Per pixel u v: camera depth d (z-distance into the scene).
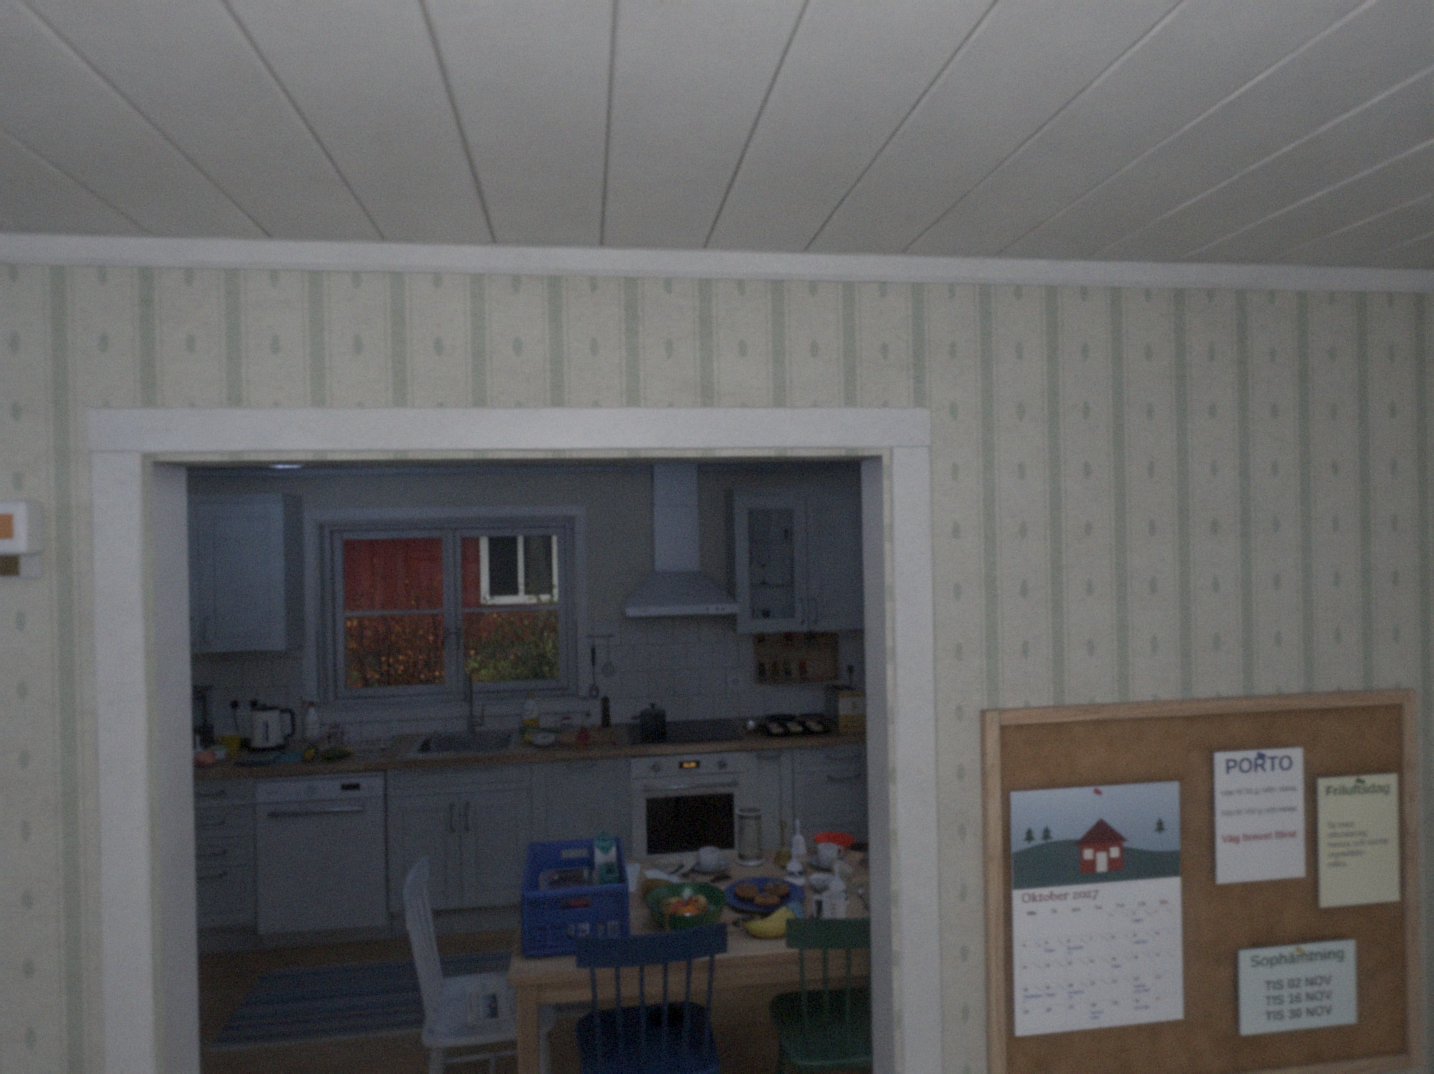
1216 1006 1.370
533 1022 2.572
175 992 1.211
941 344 1.328
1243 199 1.117
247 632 4.545
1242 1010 1.365
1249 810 1.367
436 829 4.435
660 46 0.740
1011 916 1.323
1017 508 1.345
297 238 1.190
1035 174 1.025
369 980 4.024
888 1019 1.343
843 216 1.149
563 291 1.250
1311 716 1.393
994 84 0.815
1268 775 1.371
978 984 1.337
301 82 0.786
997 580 1.341
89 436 1.154
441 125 0.873
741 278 1.276
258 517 4.552
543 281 1.246
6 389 1.150
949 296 1.330
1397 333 1.437
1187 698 1.385
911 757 1.311
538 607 5.219
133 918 1.162
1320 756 1.396
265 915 4.287
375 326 1.214
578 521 5.100
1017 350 1.345
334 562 5.056
